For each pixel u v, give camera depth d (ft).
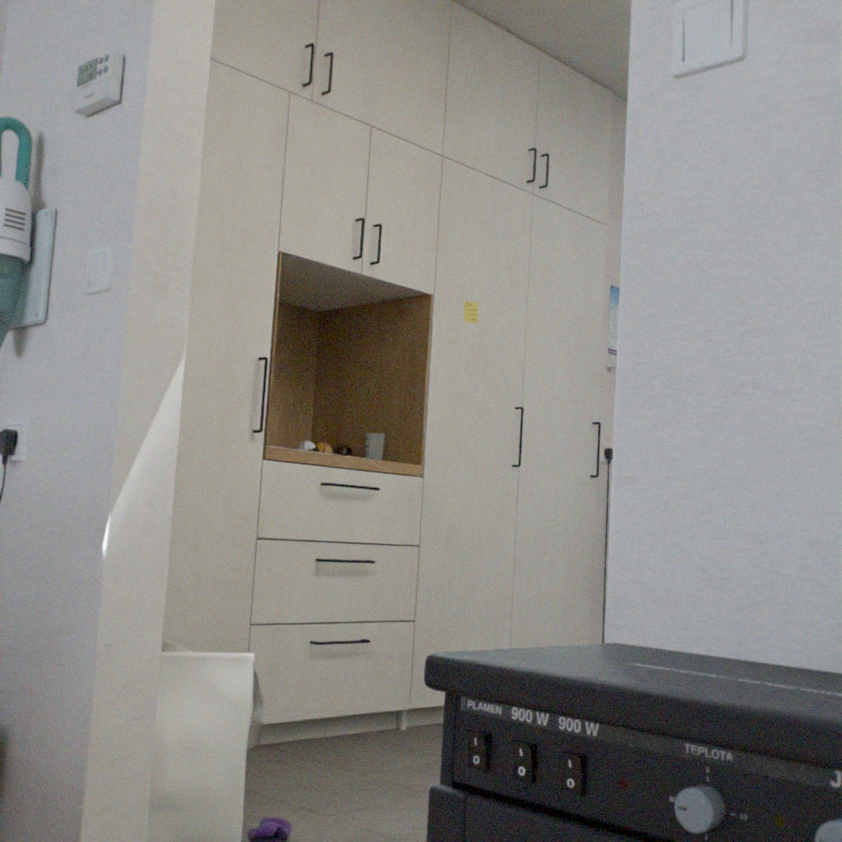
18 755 6.427
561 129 14.525
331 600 11.411
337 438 13.479
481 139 13.346
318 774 9.774
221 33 10.606
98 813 5.936
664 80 3.805
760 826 2.275
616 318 15.434
